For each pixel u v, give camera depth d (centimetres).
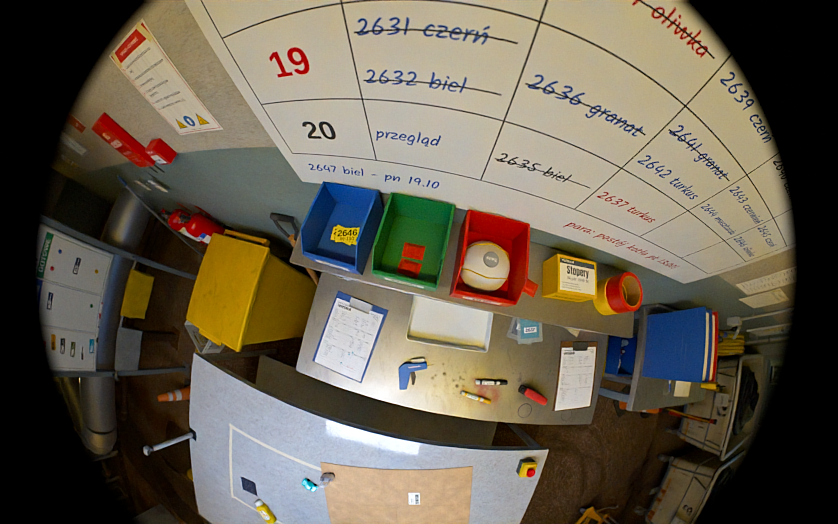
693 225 22.9
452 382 81.5
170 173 55.5
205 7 8.2
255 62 18.4
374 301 90.1
